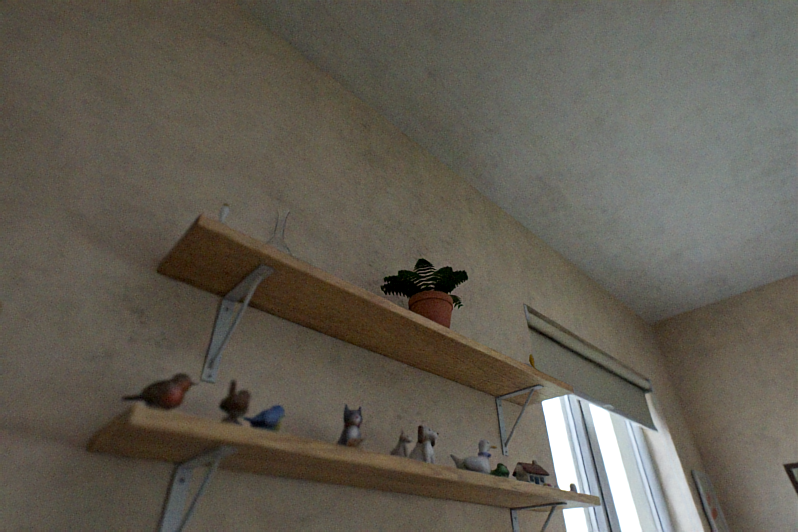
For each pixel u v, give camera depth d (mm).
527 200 1729
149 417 447
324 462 588
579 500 937
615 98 1360
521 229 1818
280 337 783
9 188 590
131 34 846
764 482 1956
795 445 1930
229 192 845
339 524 708
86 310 590
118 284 633
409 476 676
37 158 630
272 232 876
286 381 753
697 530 1790
